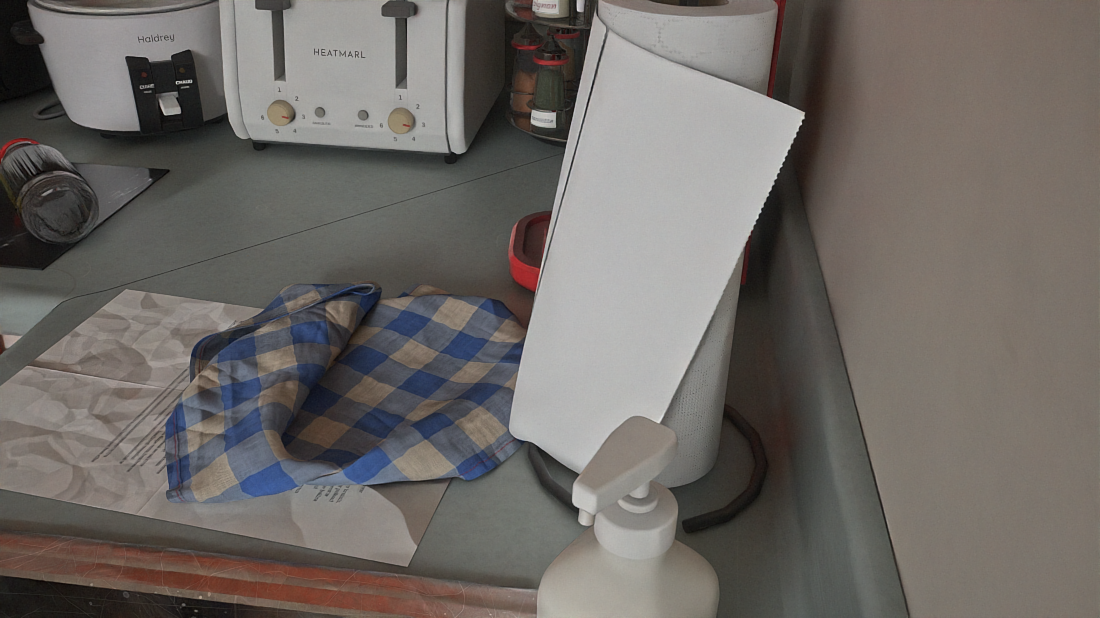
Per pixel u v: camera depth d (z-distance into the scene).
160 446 0.611
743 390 0.683
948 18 0.413
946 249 0.389
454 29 0.968
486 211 0.942
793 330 0.649
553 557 0.535
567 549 0.397
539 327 0.563
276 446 0.572
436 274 0.825
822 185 0.690
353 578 0.512
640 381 0.528
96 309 0.760
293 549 0.536
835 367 0.557
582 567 0.377
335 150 1.077
